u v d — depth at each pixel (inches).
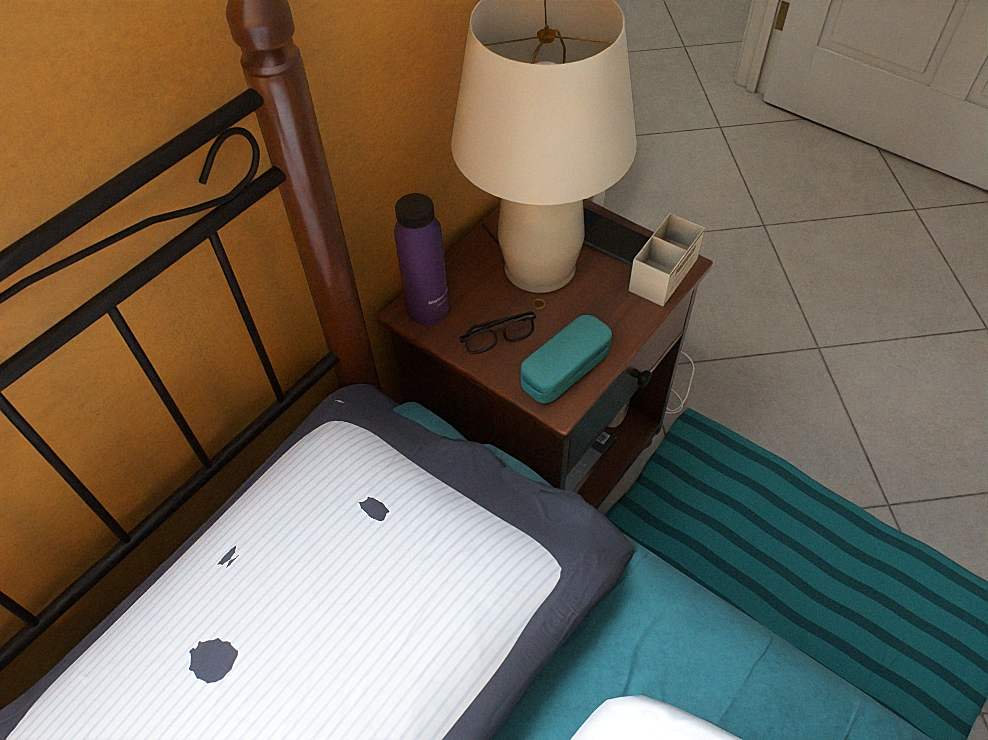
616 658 40.19
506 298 56.56
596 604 39.38
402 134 50.30
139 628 36.50
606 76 42.28
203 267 42.51
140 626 36.56
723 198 97.06
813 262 90.79
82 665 36.33
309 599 36.46
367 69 44.98
